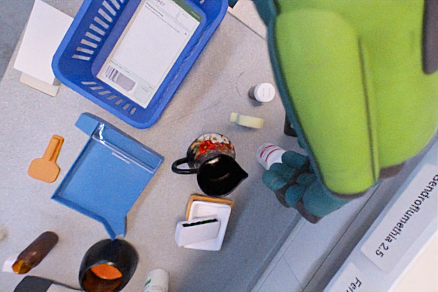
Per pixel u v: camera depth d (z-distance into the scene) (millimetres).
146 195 477
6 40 1136
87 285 450
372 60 53
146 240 502
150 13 394
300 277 360
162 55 413
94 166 434
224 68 440
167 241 510
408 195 120
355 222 323
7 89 393
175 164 369
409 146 71
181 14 402
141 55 408
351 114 57
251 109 467
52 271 485
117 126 435
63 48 326
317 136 63
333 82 53
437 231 104
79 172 433
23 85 395
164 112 442
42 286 468
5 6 1105
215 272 551
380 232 123
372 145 63
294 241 409
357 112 57
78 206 445
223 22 420
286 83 58
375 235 125
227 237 532
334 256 326
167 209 492
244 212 523
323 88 54
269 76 457
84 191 443
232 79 447
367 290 116
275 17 53
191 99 444
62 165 436
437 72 60
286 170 154
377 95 59
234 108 461
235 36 429
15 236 455
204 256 535
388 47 51
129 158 423
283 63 56
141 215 486
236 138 477
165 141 456
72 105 414
